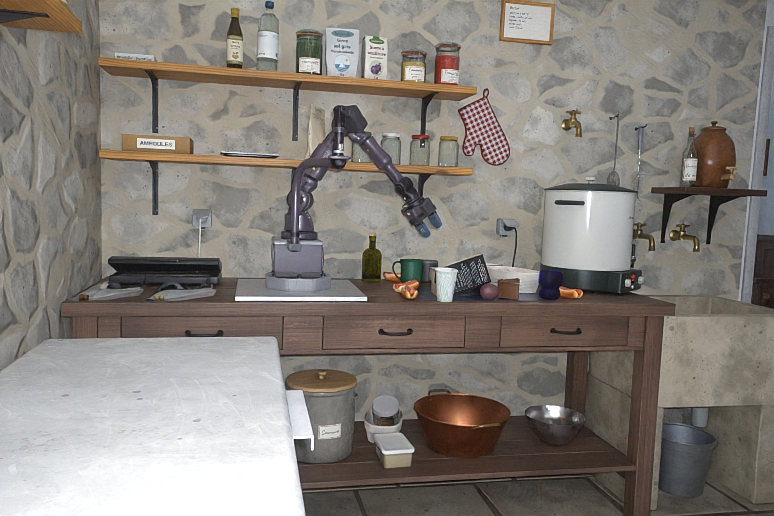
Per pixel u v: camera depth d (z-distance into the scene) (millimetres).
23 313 1671
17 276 1624
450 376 2868
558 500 2644
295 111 2596
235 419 1023
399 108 2701
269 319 2098
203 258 2364
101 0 2432
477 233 2827
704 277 3080
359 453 2432
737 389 2538
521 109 2811
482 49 2749
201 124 2547
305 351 2133
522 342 2290
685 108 2971
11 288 1585
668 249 3026
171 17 2486
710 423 2931
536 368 2950
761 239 5467
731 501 2706
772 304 5211
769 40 3010
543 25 2781
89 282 2338
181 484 793
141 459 862
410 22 2675
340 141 1800
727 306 2912
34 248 1745
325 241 2693
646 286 3022
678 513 2576
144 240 2547
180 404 1085
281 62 2585
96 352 1405
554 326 2309
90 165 2325
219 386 1191
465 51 2734
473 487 2730
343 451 2356
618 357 2688
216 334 2032
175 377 1239
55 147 1915
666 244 3022
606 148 2911
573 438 2581
